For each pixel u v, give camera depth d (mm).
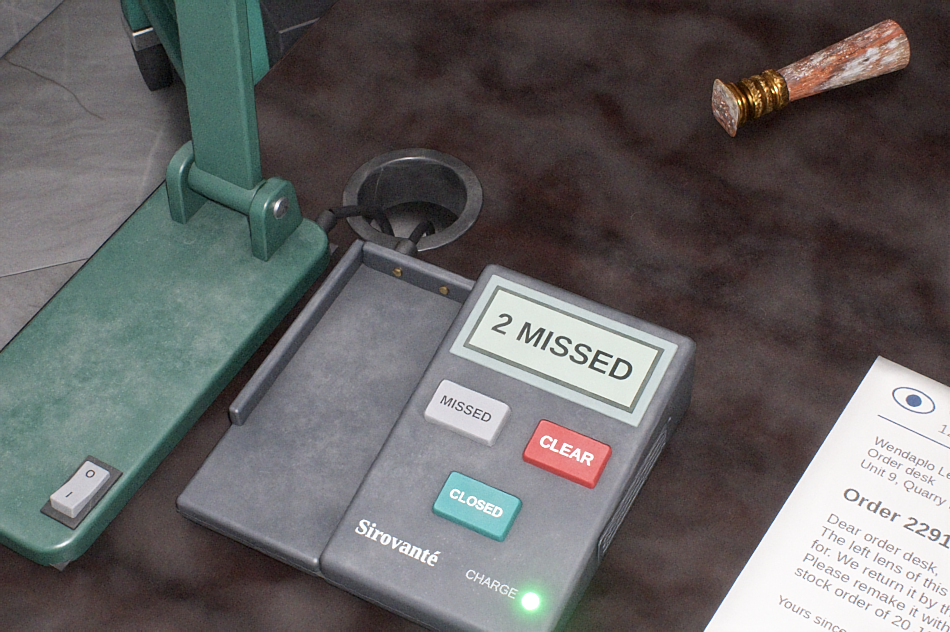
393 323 726
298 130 820
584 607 658
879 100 823
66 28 1997
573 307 690
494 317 691
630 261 764
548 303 692
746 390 719
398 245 744
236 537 671
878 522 677
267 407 701
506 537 647
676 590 661
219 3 670
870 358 728
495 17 866
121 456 687
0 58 1968
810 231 772
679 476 693
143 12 1842
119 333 726
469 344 686
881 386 718
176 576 671
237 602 663
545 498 652
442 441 669
